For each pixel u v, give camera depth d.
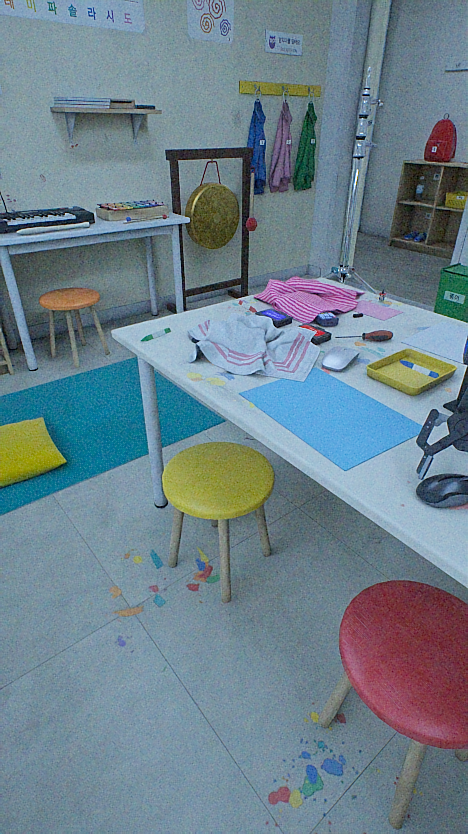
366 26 2.899
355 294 1.389
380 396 0.944
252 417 0.871
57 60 2.160
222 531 1.118
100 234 2.239
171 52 2.448
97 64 2.264
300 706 1.017
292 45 2.855
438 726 0.686
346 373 1.027
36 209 2.362
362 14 2.845
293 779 0.907
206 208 2.705
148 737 0.963
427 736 0.679
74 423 1.916
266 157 3.079
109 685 1.048
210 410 2.016
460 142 4.124
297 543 1.401
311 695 1.036
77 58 2.204
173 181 2.535
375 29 2.892
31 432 1.728
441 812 0.869
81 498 1.552
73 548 1.374
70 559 1.340
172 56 2.459
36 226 2.099
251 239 3.288
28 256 2.431
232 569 1.318
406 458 0.773
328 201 3.411
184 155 2.509
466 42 3.851
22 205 2.316
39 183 2.322
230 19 2.564
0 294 2.347
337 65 3.015
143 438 1.834
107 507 1.518
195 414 1.987
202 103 2.662
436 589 0.885
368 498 0.690
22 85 2.118
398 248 4.583
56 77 2.184
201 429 1.892
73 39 2.165
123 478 1.639
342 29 2.914
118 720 0.989
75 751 0.941
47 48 2.119
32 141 2.230
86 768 0.917
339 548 1.388
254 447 1.804
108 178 2.514
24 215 2.118
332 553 1.371
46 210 2.215
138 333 1.197
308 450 0.787
